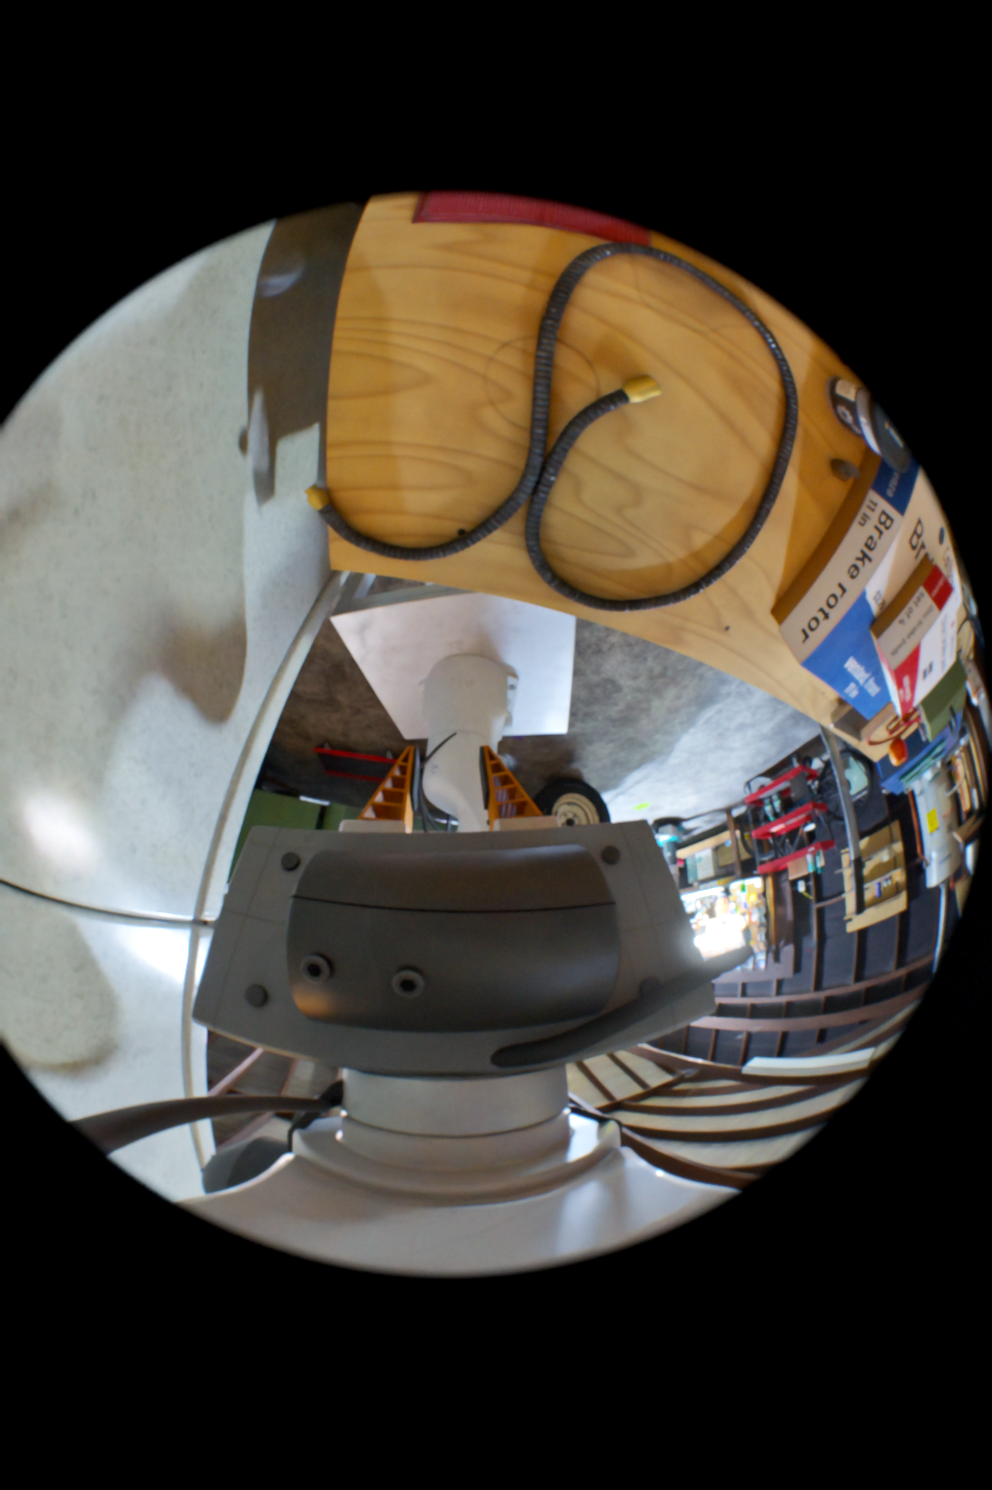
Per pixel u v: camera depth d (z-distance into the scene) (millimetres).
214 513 184
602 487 197
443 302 84
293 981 51
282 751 2687
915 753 264
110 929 120
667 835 3236
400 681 624
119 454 71
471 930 57
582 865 68
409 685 632
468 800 427
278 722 2269
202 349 65
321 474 342
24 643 59
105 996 90
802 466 100
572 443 165
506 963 53
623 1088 2460
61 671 90
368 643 545
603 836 96
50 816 85
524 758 2367
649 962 62
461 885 65
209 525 185
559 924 57
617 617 305
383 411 163
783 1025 1161
